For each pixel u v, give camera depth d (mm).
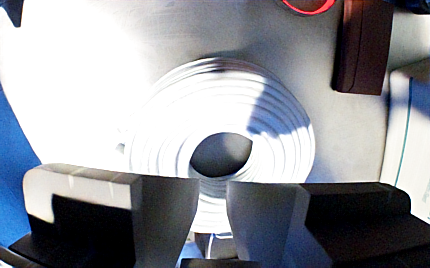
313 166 232
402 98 179
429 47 174
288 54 180
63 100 186
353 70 176
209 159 220
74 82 180
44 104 186
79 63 174
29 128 196
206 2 160
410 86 161
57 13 153
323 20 167
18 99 182
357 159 234
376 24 156
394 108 195
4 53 161
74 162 215
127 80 183
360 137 220
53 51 167
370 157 234
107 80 182
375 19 154
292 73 187
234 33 172
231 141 213
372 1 147
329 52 179
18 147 1154
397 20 164
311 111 204
